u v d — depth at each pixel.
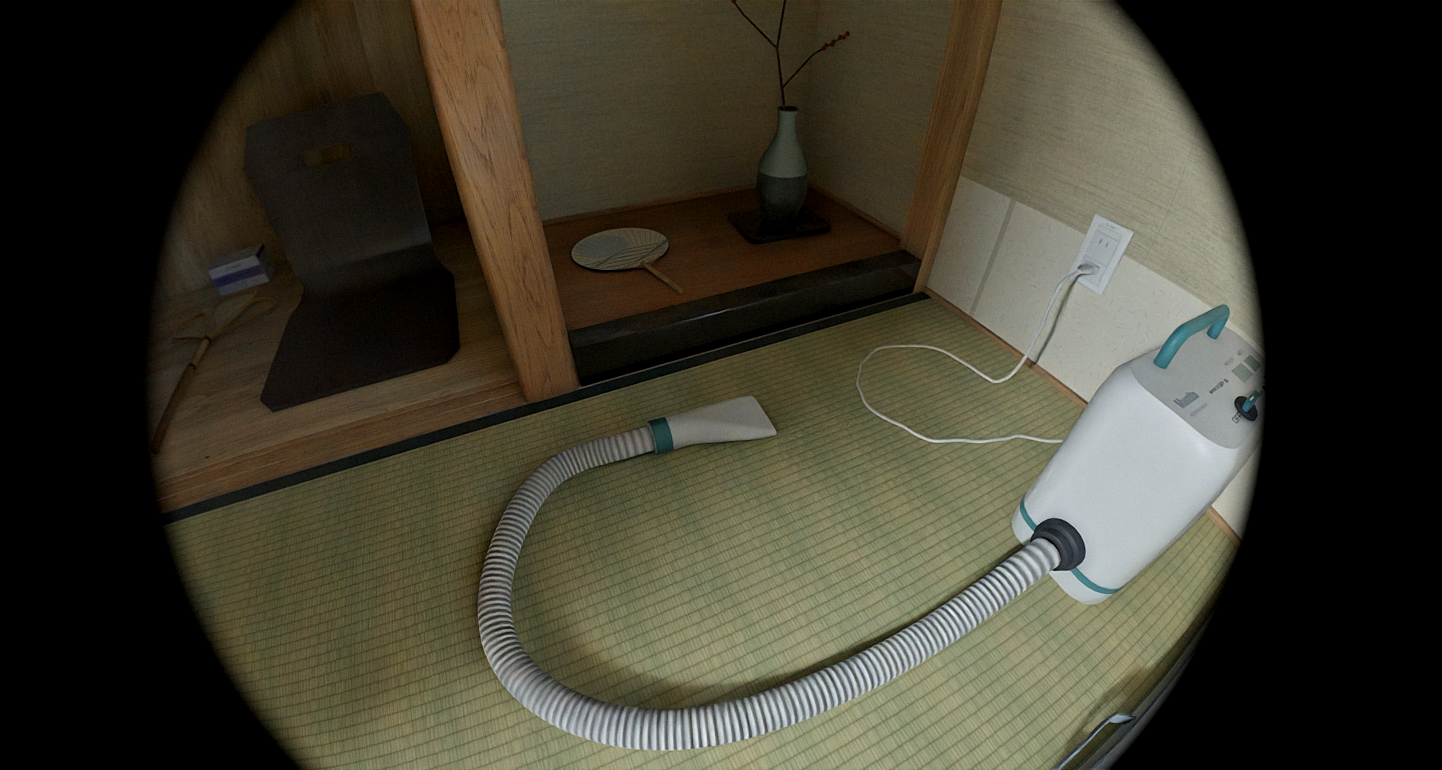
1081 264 0.752
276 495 0.702
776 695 0.479
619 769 0.457
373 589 0.596
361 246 1.116
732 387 0.889
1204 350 0.486
